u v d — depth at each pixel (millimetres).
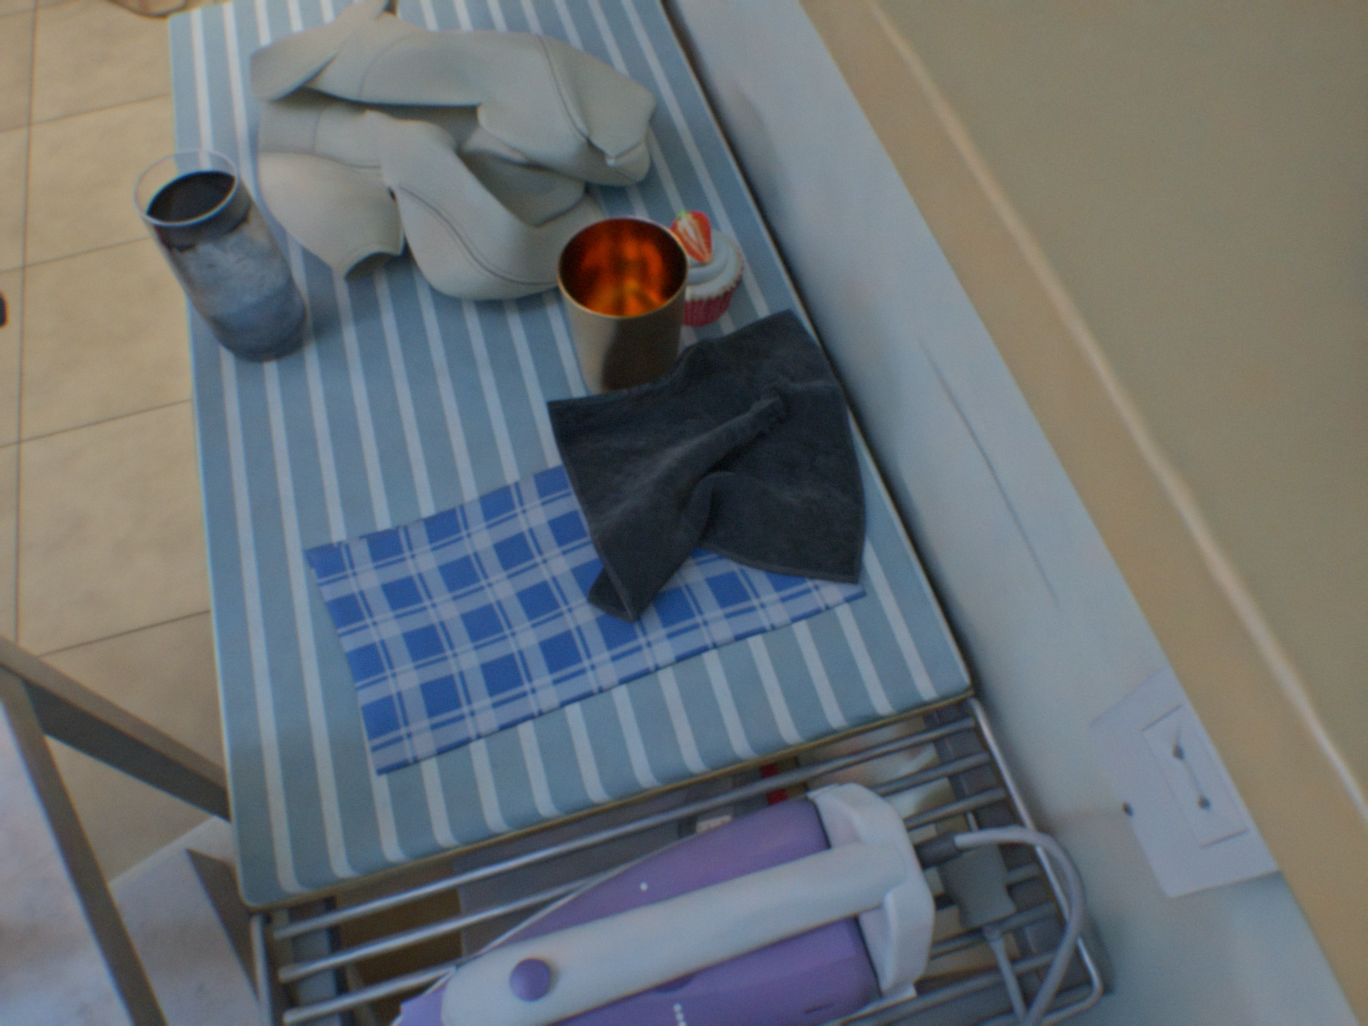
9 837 600
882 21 141
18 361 1691
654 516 591
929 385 580
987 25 139
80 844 632
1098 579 453
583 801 552
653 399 647
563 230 712
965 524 581
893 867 428
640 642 592
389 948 535
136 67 2050
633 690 580
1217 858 350
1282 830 100
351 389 678
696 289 667
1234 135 129
